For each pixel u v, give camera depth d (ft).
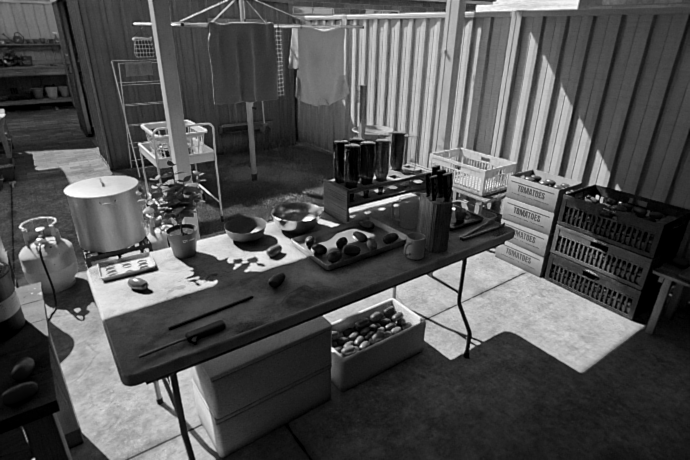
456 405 6.926
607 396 7.132
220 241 6.550
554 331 8.663
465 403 6.965
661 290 8.263
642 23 9.255
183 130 9.100
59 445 3.970
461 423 6.610
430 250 6.317
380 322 8.103
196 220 9.943
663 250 8.590
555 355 8.021
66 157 19.703
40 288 5.325
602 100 10.259
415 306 9.392
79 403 6.877
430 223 6.170
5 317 4.395
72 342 8.199
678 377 7.544
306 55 13.372
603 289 9.333
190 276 5.621
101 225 9.136
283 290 5.346
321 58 13.689
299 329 6.311
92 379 7.347
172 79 8.645
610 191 9.995
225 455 6.025
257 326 4.695
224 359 5.723
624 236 8.744
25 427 3.738
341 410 6.809
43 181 16.628
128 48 16.784
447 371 7.614
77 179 16.890
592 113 10.470
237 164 18.946
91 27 15.948
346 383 7.097
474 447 6.232
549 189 9.827
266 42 12.445
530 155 12.093
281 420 6.465
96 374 7.453
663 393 7.205
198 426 6.506
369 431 6.460
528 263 10.712
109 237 9.283
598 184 10.750
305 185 16.491
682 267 8.403
